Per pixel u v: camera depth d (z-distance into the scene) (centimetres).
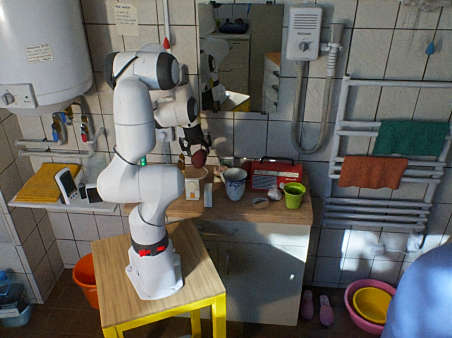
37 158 209.4
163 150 192.0
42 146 204.9
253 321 209.5
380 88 171.1
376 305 227.6
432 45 153.9
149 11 163.2
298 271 186.4
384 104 174.8
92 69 179.4
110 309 122.8
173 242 147.5
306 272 235.1
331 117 180.5
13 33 131.2
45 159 209.2
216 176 184.1
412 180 183.2
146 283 125.3
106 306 123.7
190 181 171.8
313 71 170.0
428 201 190.6
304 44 153.3
